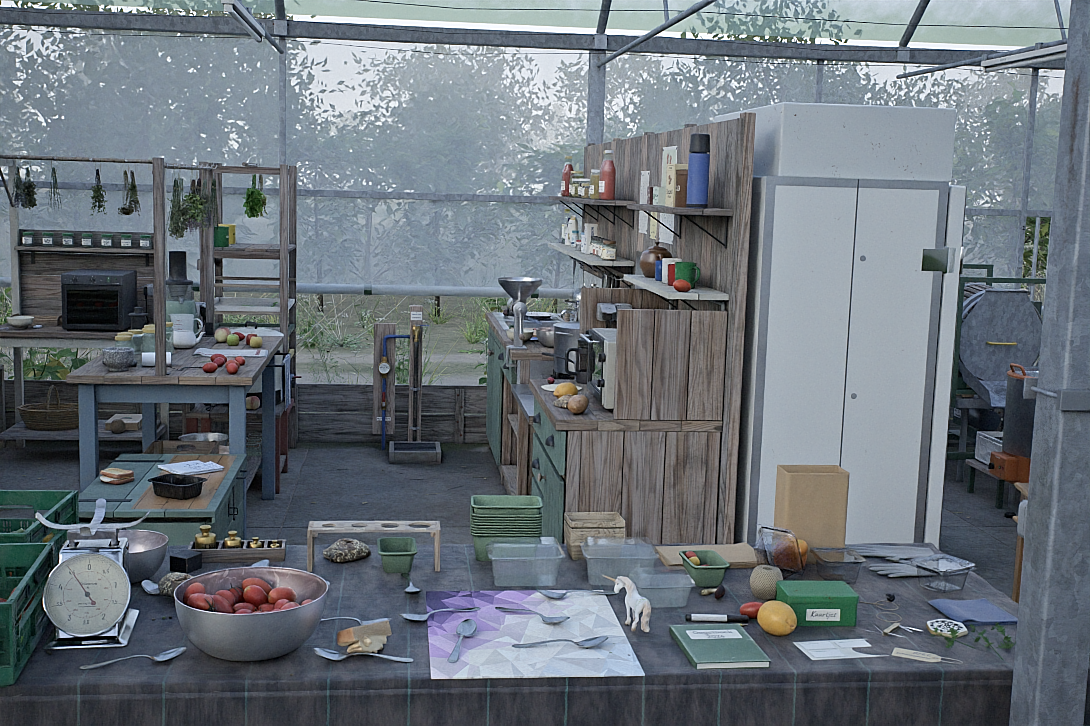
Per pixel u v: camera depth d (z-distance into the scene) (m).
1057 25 8.229
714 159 4.753
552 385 5.224
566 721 2.472
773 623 2.687
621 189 6.728
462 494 7.066
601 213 7.380
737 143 4.437
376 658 2.522
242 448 5.448
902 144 4.509
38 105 12.772
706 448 4.580
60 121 13.397
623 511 4.579
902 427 4.638
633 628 2.712
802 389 4.574
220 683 2.382
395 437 8.397
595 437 4.528
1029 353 7.533
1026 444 6.567
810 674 2.516
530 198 8.255
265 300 7.955
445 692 2.436
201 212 6.048
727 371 4.549
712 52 8.163
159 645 2.560
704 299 4.505
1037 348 7.532
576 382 5.370
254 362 5.804
